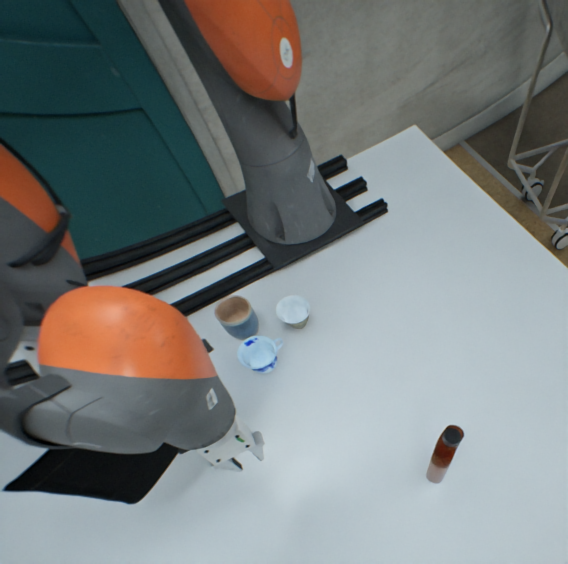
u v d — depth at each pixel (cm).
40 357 39.7
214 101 85.4
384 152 124.9
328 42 171.7
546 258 111.2
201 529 82.1
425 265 109.2
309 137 189.4
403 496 85.6
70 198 162.4
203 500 84.3
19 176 55.6
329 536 82.2
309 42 168.0
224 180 179.6
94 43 144.5
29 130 150.0
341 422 91.5
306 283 105.8
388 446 89.7
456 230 114.2
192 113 159.1
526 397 95.2
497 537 83.0
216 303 102.6
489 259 110.6
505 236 113.8
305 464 87.6
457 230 114.2
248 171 92.7
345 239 111.8
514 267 109.8
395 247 111.3
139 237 180.7
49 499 84.0
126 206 170.5
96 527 82.0
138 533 81.6
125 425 39.1
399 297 105.1
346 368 96.8
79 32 143.5
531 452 90.1
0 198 53.0
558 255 218.3
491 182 237.5
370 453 88.9
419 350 99.3
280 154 89.4
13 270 53.8
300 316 100.4
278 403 92.9
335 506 84.4
